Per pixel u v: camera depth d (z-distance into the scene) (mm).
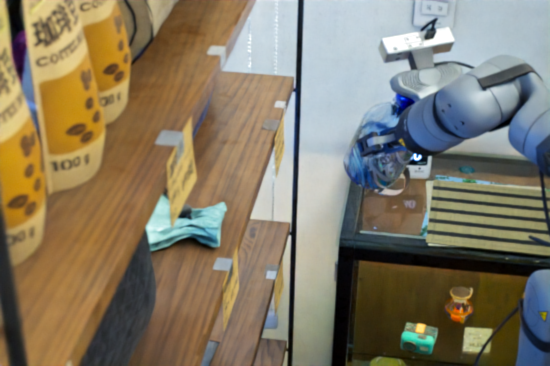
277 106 1278
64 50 625
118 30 724
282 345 1593
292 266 1521
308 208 2149
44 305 562
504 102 1127
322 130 2042
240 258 1404
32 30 601
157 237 1002
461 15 1867
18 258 593
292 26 1930
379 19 1896
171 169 707
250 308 1311
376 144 1365
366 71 1957
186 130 741
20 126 569
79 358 545
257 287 1349
